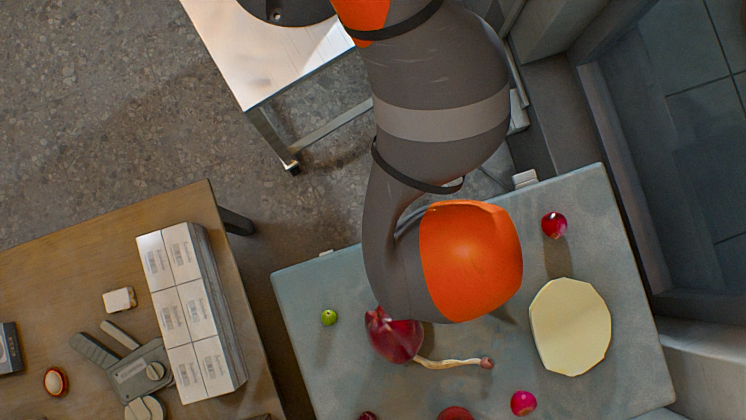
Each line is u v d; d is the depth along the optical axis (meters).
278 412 1.612
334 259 1.352
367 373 1.344
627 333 1.343
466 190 2.410
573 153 1.962
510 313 1.346
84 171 2.421
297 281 1.351
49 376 1.589
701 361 1.363
